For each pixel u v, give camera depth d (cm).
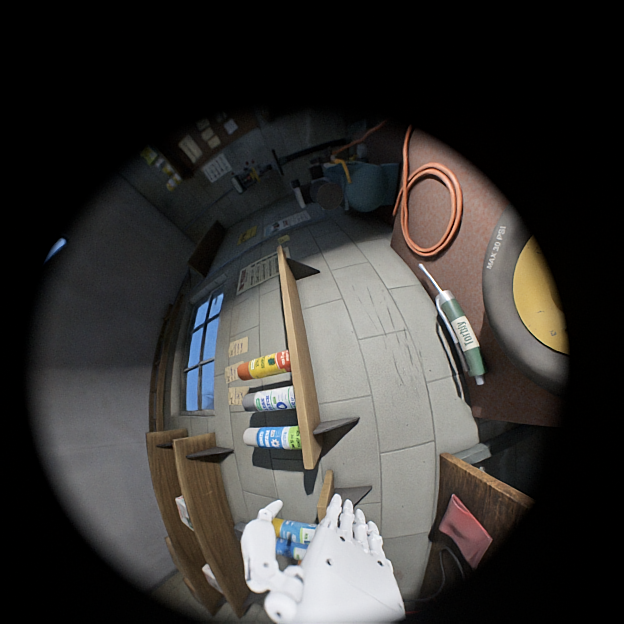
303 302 54.4
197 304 111.2
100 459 34.6
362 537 6.9
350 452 37.1
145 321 88.5
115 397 57.7
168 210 78.2
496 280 8.3
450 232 14.7
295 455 42.9
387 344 39.6
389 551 20.7
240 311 67.9
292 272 53.3
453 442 24.9
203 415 74.3
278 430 33.9
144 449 69.1
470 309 19.9
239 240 101.6
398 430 33.3
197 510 32.7
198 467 42.7
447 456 22.8
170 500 40.0
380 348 40.3
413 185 14.1
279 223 84.1
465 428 24.0
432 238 21.5
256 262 75.2
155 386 90.1
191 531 39.0
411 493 26.1
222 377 62.4
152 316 95.8
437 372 31.6
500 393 14.2
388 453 32.8
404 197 19.0
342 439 38.9
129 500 39.7
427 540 17.0
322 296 51.8
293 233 71.7
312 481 38.7
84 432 30.3
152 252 83.3
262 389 52.7
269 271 67.2
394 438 33.2
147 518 43.3
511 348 8.8
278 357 35.9
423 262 30.6
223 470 52.2
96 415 41.1
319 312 50.7
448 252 19.0
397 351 38.0
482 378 18.6
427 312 35.4
